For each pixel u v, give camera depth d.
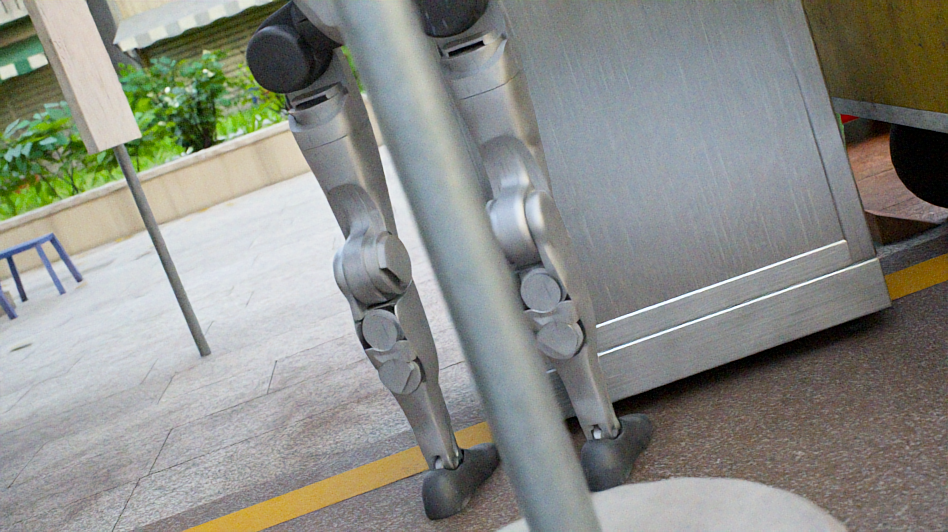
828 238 1.711
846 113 2.020
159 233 3.230
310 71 1.536
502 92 1.481
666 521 0.807
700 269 1.713
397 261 1.598
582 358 1.538
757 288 1.720
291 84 1.535
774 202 1.698
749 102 1.668
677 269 1.711
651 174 1.682
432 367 1.650
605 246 1.700
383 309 1.608
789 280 1.720
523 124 1.506
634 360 1.734
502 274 0.676
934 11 1.538
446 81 1.501
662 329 1.727
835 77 2.010
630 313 1.722
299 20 1.485
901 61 1.705
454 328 0.690
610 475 1.533
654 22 1.640
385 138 0.661
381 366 1.623
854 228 1.708
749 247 1.709
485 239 0.669
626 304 1.719
